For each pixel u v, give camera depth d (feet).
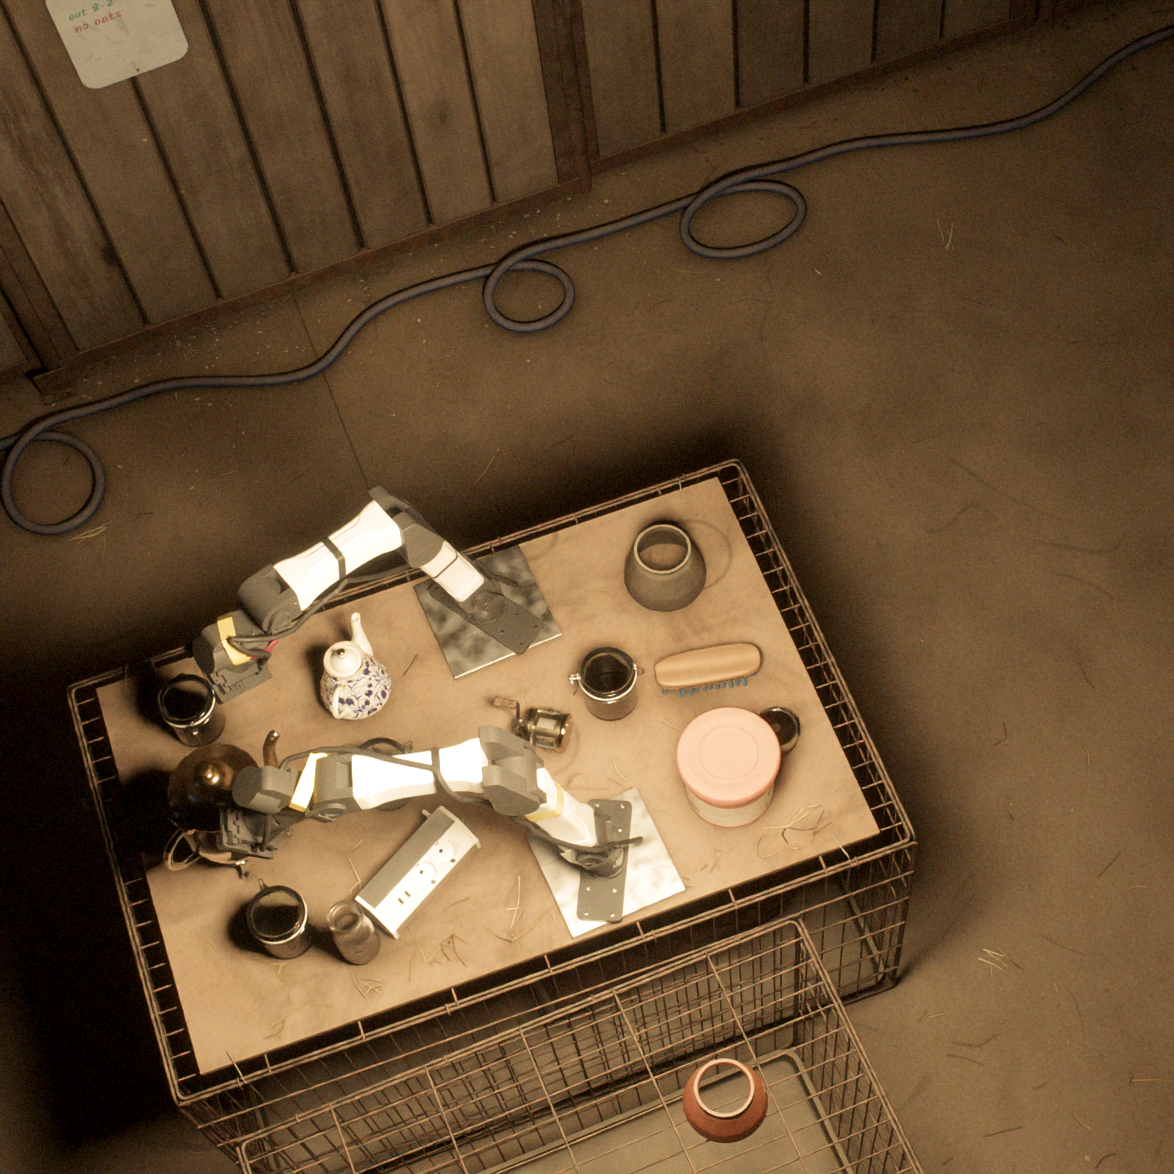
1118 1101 12.442
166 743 11.193
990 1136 12.405
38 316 14.817
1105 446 14.619
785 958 12.982
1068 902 13.063
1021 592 14.125
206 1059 10.340
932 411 14.863
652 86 15.500
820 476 14.678
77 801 13.916
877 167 15.946
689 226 15.810
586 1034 12.847
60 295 14.743
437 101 14.513
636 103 15.596
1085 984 12.803
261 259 15.217
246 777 9.439
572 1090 12.600
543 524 11.716
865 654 13.994
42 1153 12.785
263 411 15.302
